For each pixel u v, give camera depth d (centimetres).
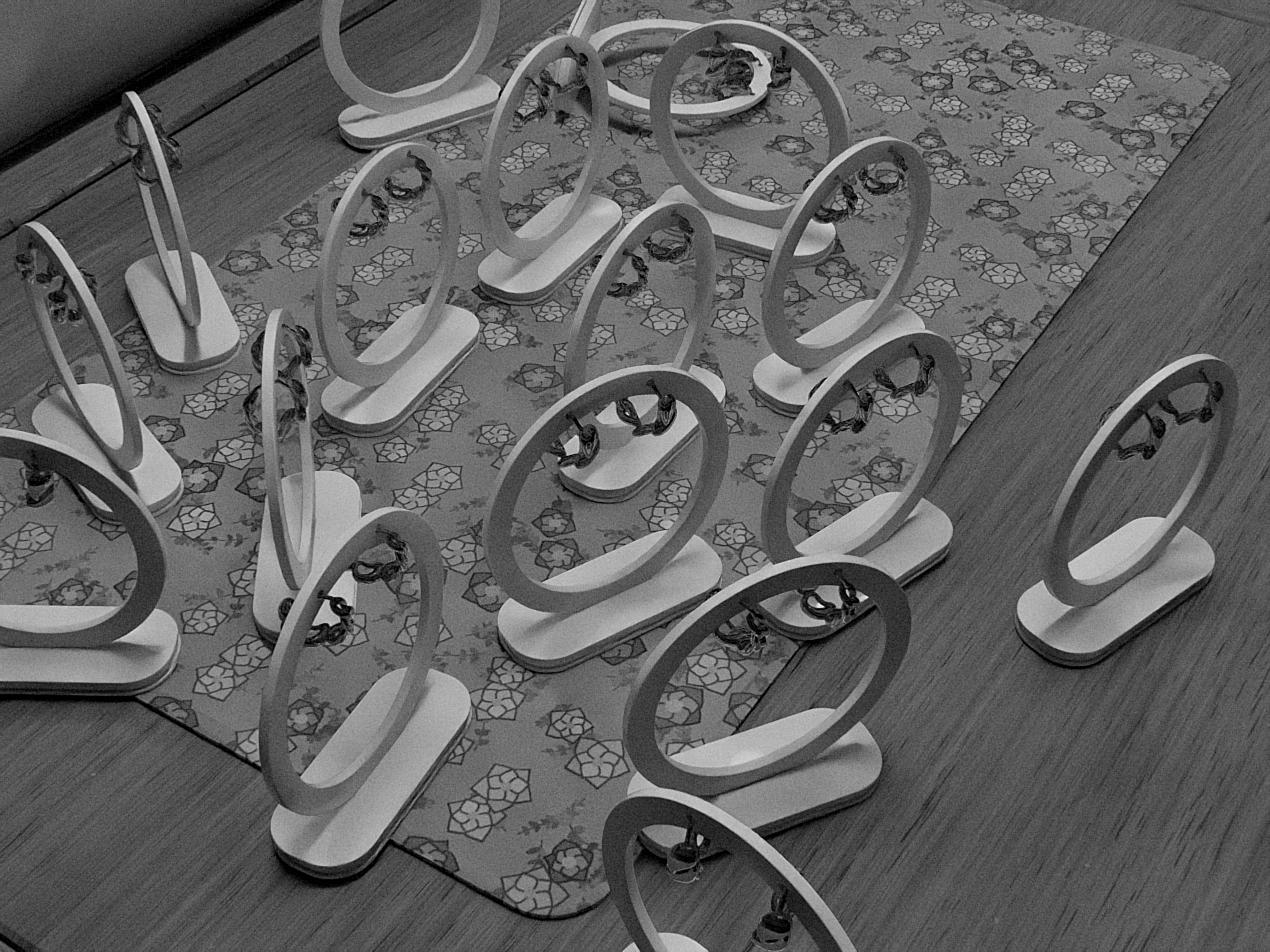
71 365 69.6
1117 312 72.3
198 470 64.8
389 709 55.2
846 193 62.6
